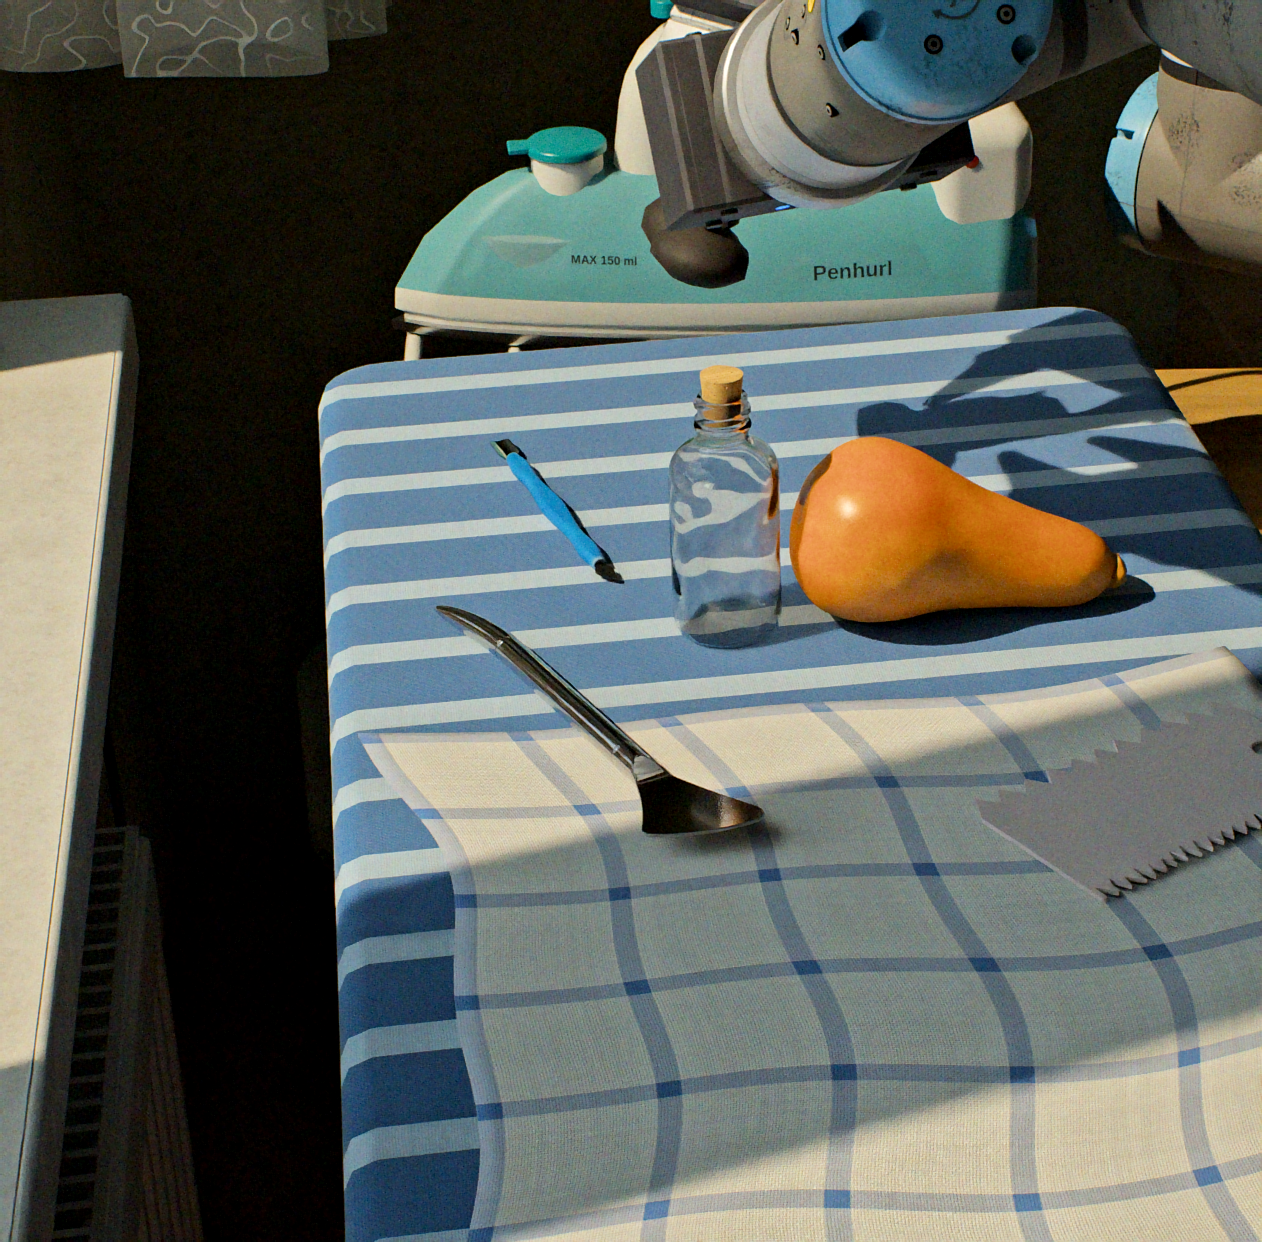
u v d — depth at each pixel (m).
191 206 2.167
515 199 1.276
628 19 2.136
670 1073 0.809
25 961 0.917
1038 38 0.795
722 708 0.980
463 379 1.222
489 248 1.280
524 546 1.088
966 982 0.841
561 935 0.867
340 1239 2.044
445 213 2.194
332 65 2.126
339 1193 2.086
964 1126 0.785
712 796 0.916
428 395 1.209
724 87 0.918
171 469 2.273
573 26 2.133
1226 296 2.201
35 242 1.860
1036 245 1.269
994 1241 0.745
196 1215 1.300
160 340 2.218
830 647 1.014
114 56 2.104
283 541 2.317
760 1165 0.774
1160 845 0.893
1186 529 1.081
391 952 0.864
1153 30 0.814
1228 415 1.504
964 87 0.790
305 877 2.437
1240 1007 0.827
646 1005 0.836
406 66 2.133
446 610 1.033
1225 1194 0.758
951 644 1.013
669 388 1.207
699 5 1.078
